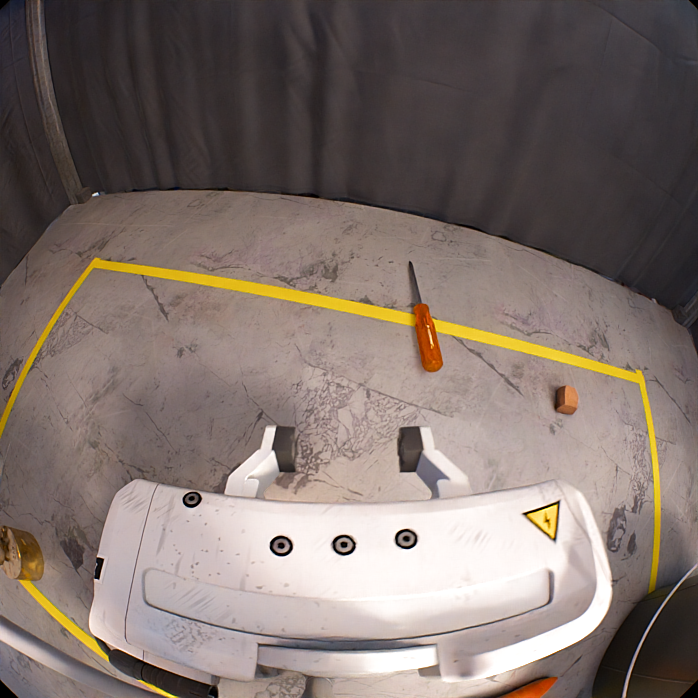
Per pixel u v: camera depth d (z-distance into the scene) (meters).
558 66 0.269
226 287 0.450
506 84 0.336
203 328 0.408
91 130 0.464
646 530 0.257
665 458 0.321
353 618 0.072
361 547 0.092
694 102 0.152
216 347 0.393
